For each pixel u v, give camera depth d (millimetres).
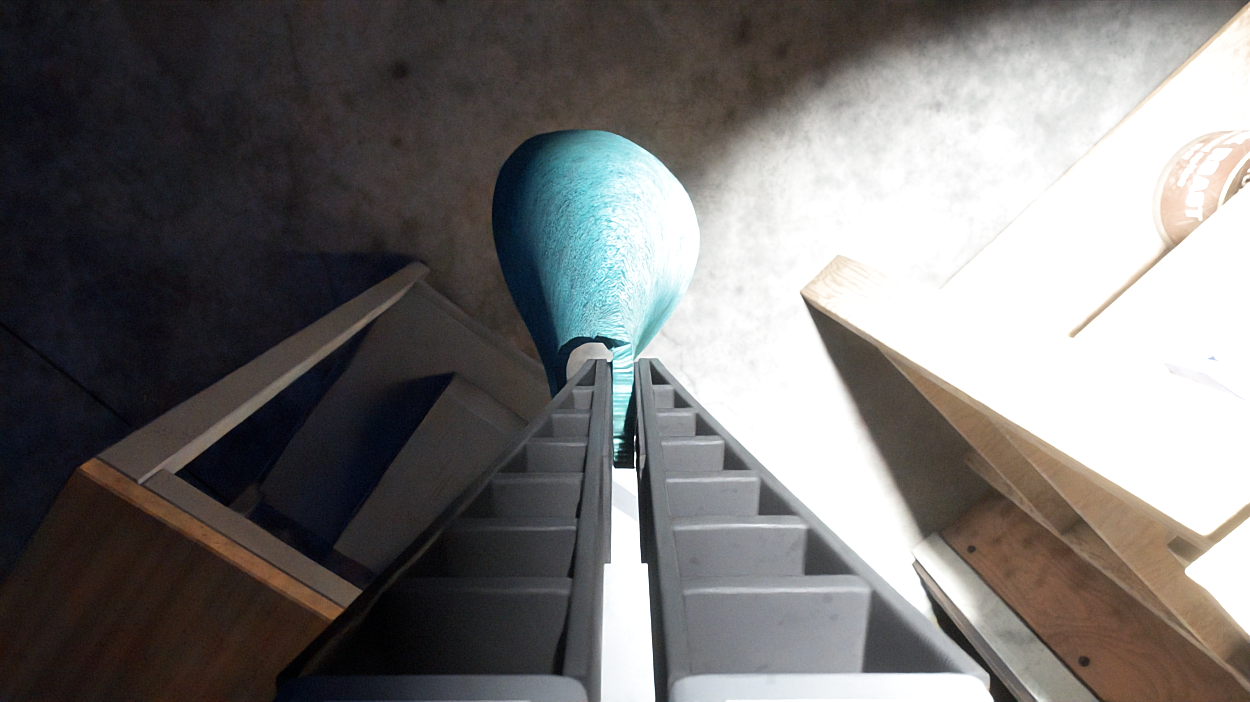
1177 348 718
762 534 87
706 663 77
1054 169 1249
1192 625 795
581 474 101
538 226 268
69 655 427
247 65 1179
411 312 1127
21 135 1195
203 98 1189
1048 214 966
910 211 1259
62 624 423
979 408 740
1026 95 1219
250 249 1247
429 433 1068
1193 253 698
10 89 1179
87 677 431
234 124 1199
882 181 1246
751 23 1182
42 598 418
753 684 60
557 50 1185
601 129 1215
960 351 785
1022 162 1244
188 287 1260
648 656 1164
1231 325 687
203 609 422
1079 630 1049
